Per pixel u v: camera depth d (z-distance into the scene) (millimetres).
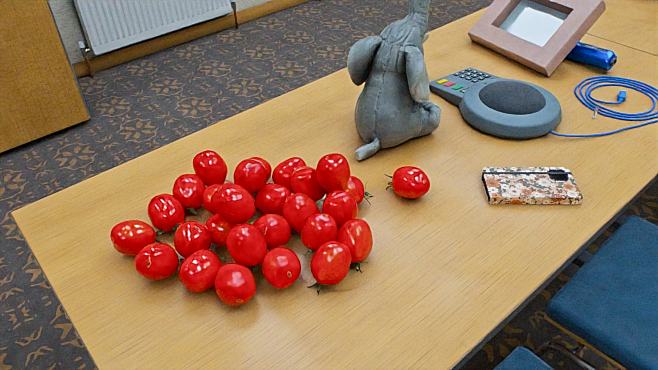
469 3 3604
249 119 1126
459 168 972
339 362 667
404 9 3550
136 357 681
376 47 957
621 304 1061
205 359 676
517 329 1559
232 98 2678
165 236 855
